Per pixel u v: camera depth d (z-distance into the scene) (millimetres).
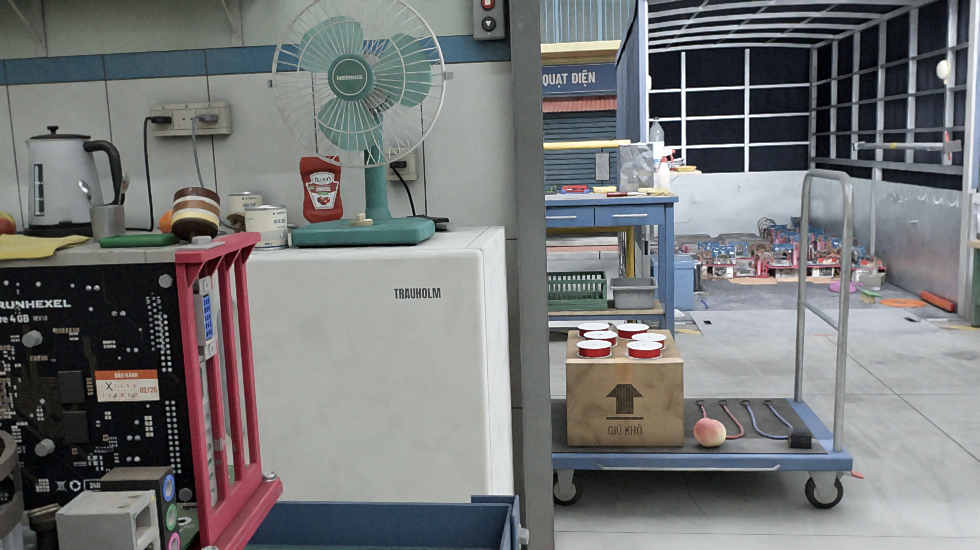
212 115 1944
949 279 4841
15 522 263
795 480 2541
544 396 1918
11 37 2026
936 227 5007
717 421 2345
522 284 1887
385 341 1476
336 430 1510
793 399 2759
